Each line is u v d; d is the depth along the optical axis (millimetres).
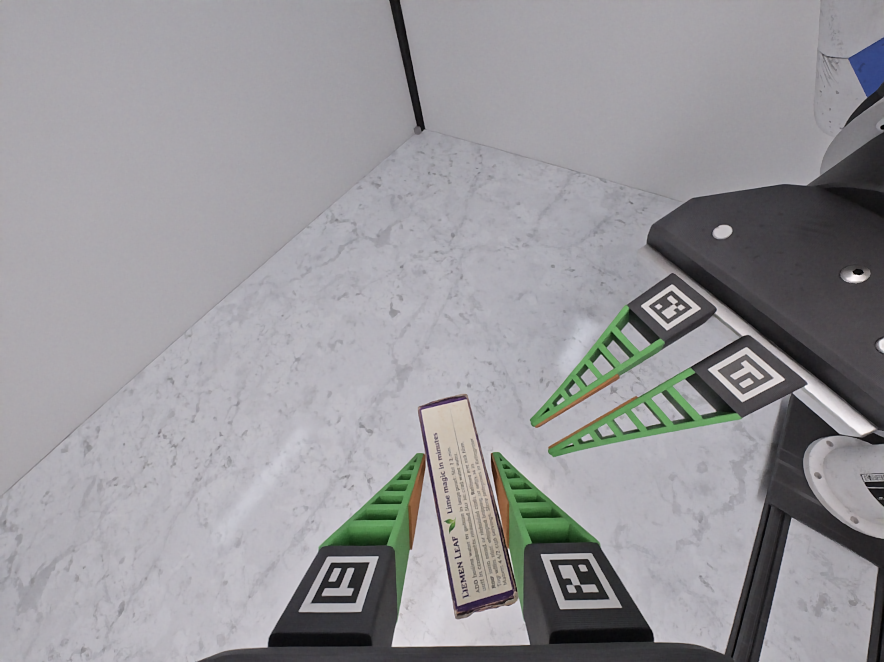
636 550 385
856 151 95
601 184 720
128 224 505
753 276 96
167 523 475
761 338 102
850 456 348
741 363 98
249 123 576
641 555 382
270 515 461
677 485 412
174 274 596
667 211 653
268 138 616
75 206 446
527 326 562
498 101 731
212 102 517
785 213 95
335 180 792
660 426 111
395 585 78
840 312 84
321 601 63
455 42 681
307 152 695
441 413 133
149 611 420
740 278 98
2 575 467
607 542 393
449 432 130
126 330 574
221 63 502
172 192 532
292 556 431
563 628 57
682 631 343
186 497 491
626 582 371
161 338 632
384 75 758
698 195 631
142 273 553
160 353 644
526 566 76
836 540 344
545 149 758
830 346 83
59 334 498
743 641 319
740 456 419
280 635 57
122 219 495
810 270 89
